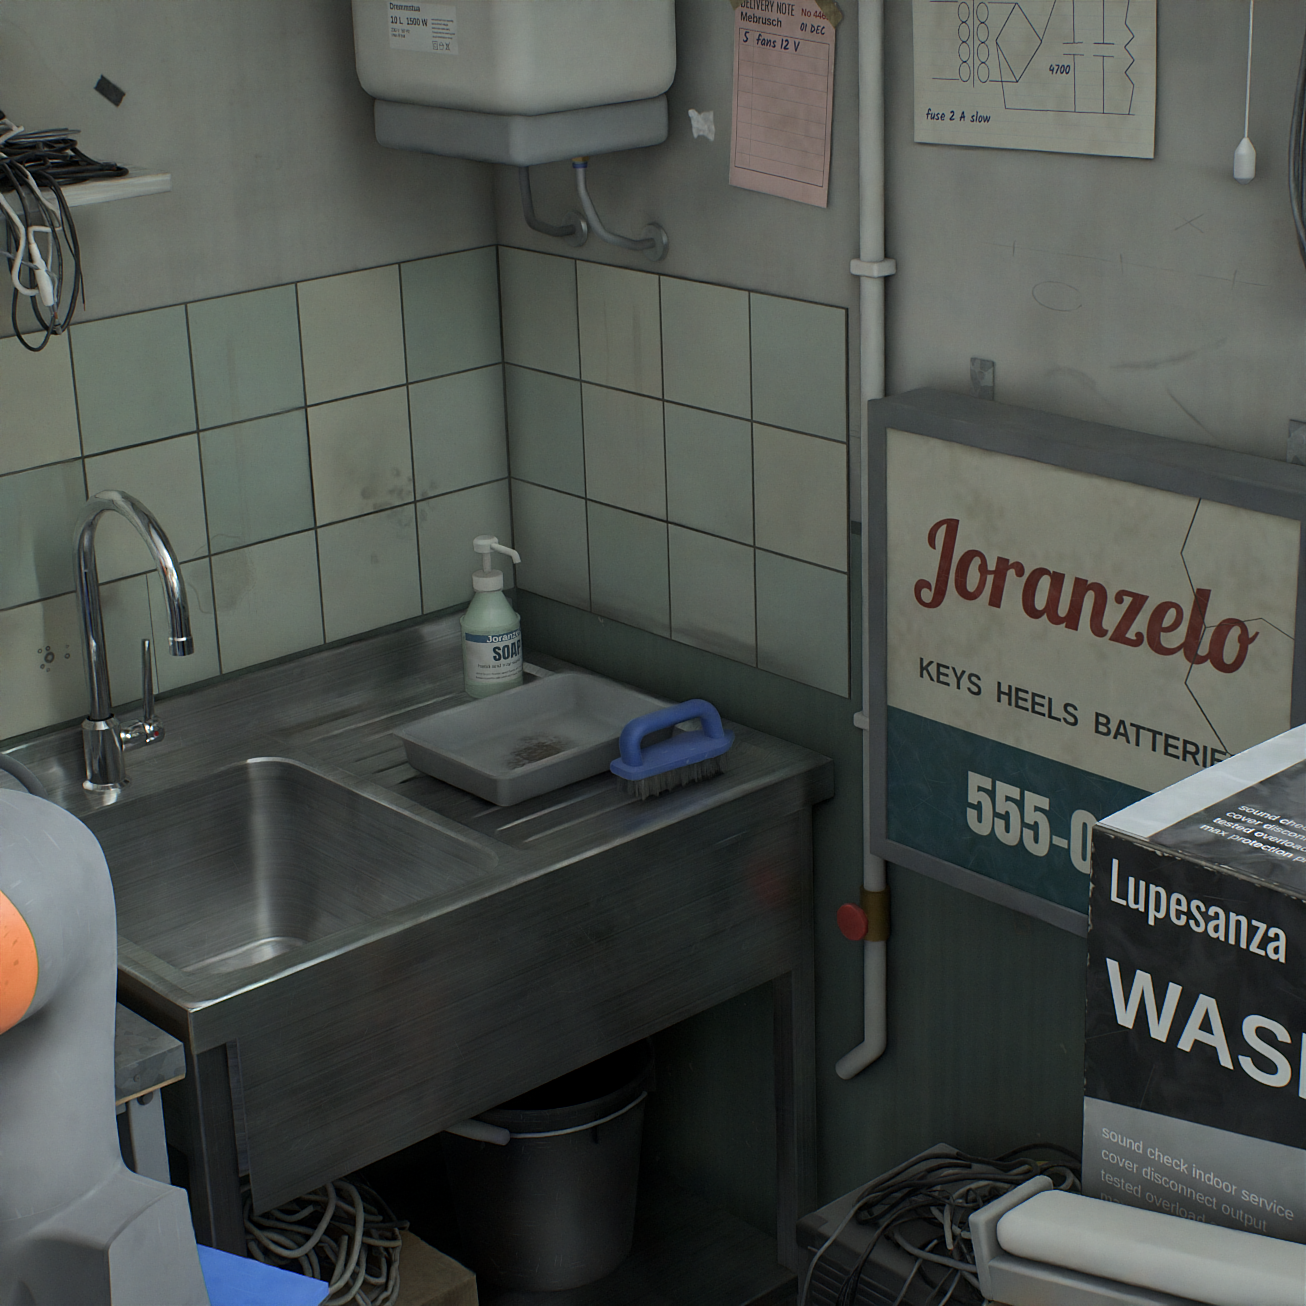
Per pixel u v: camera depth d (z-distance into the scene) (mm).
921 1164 2807
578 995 2651
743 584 2898
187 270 2803
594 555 3091
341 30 2867
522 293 3069
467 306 3074
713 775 2810
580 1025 2663
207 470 2876
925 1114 2893
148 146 2736
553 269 3013
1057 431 2426
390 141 2794
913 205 2564
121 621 2845
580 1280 3019
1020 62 2413
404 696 3074
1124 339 2405
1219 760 2340
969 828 2609
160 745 2901
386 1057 2489
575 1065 2672
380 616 3092
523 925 2574
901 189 2571
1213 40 2249
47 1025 1830
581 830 2678
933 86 2501
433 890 2714
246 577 2946
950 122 2495
